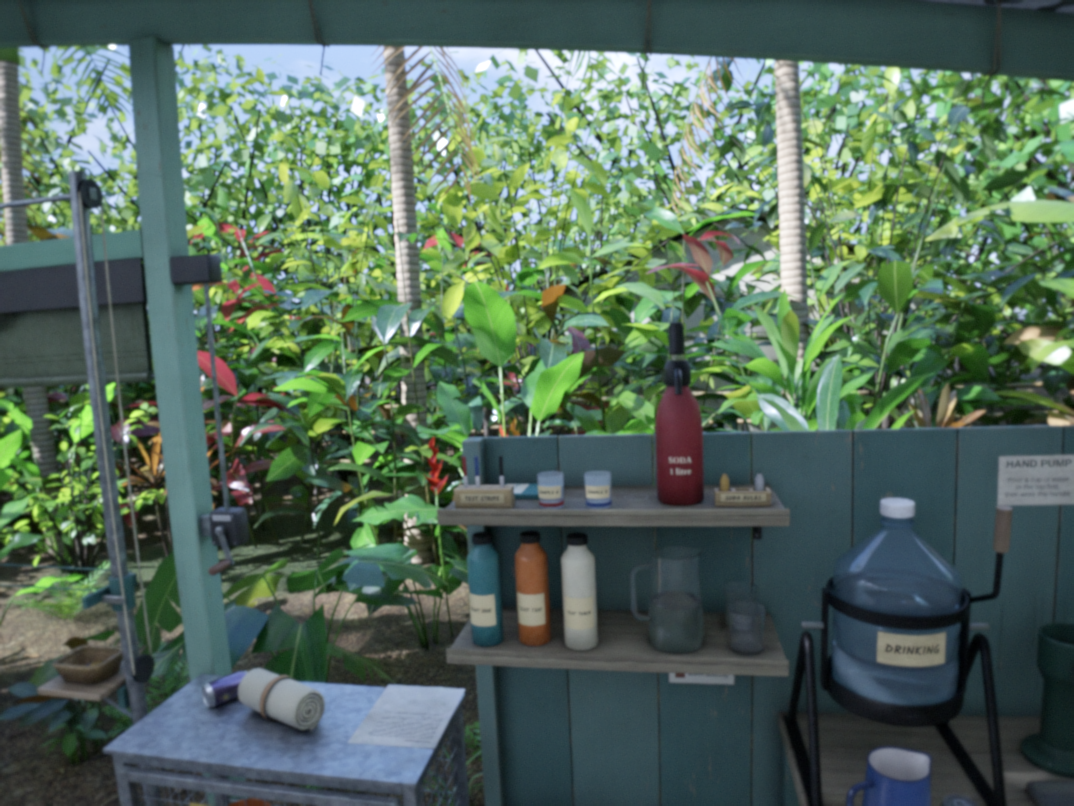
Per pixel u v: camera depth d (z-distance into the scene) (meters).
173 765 1.596
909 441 1.528
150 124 1.856
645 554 1.668
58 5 1.895
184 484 1.961
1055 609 1.507
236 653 3.241
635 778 1.738
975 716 1.562
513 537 1.725
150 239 1.894
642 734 1.721
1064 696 1.336
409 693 1.841
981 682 1.555
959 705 1.273
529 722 1.774
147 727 1.707
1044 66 1.465
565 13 1.645
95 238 1.933
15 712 3.127
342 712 1.758
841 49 1.541
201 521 1.986
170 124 1.894
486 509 1.454
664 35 1.609
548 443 1.682
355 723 1.705
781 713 1.640
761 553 1.617
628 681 1.712
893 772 1.171
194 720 1.737
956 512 1.526
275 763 1.548
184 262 1.876
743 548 1.623
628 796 1.747
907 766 1.156
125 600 1.809
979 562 1.528
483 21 1.682
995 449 1.495
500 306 4.111
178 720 1.738
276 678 1.726
